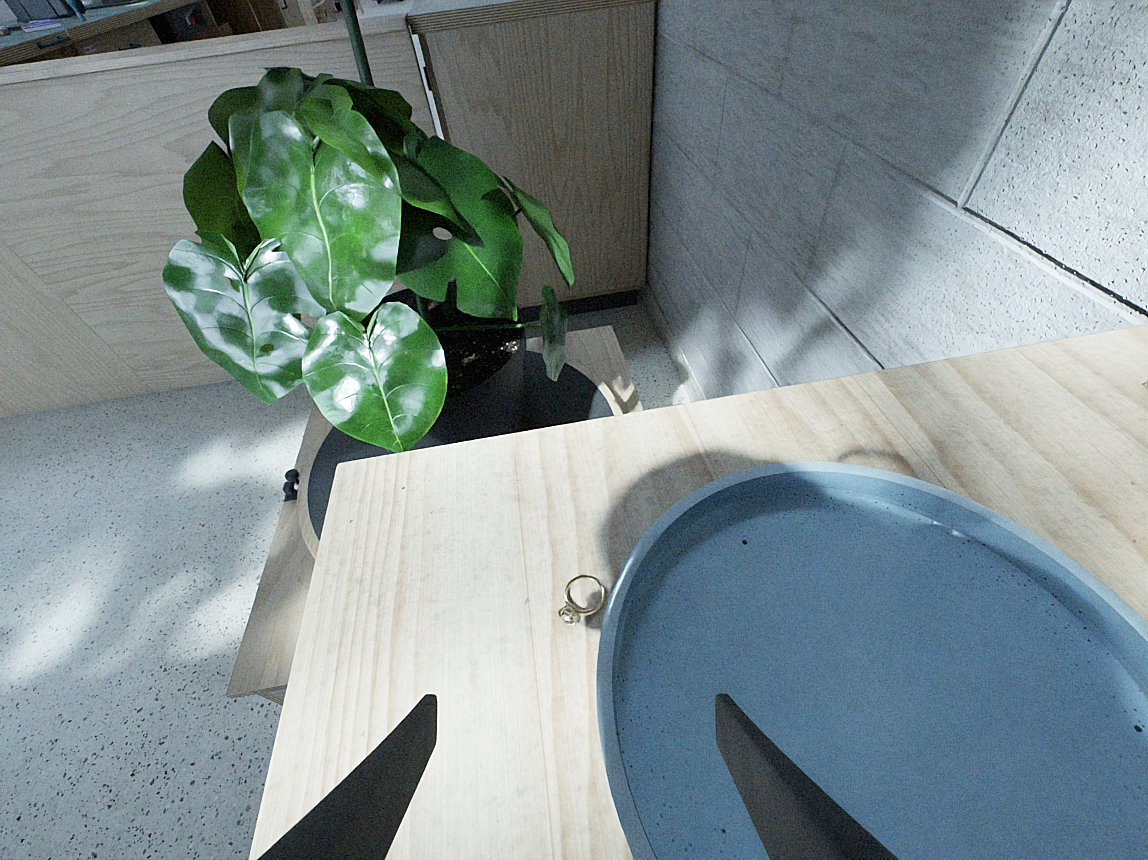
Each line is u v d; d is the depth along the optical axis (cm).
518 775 18.9
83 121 113.6
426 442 69.1
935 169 49.3
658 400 147.0
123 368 162.0
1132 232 34.4
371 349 52.0
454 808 18.4
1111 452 26.4
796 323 80.3
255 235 64.6
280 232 50.5
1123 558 22.5
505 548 25.7
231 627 110.1
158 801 88.8
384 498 28.6
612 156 139.8
